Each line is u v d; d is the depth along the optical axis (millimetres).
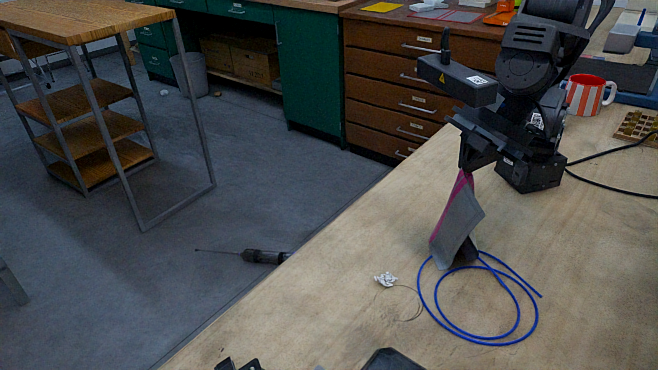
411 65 2083
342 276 674
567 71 524
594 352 548
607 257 685
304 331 592
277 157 2699
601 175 877
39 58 4215
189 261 1953
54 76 4160
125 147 2756
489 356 549
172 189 2447
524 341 565
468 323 592
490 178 884
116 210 2301
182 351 574
